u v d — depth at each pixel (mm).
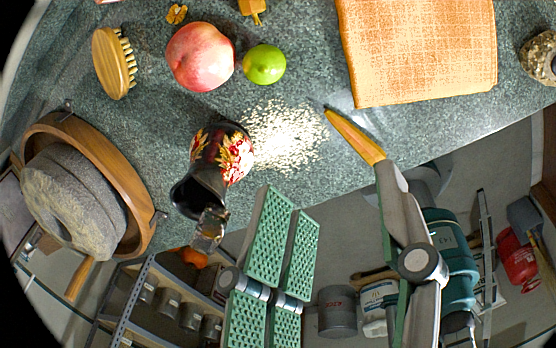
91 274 1201
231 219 537
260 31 331
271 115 402
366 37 316
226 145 353
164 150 448
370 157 399
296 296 161
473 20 281
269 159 447
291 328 148
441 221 987
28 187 345
